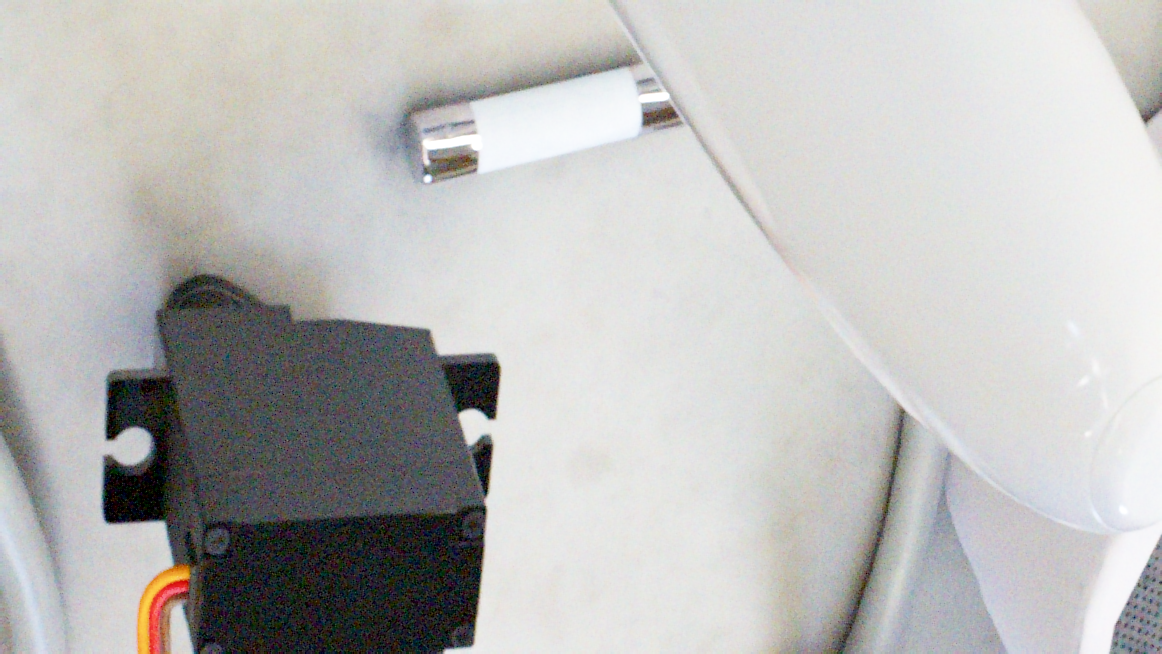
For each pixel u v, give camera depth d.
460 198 0.331
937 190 0.123
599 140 0.331
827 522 0.380
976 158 0.123
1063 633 0.357
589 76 0.331
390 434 0.301
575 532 0.360
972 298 0.121
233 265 0.319
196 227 0.315
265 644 0.293
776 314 0.362
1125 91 0.129
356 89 0.318
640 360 0.354
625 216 0.344
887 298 0.125
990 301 0.121
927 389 0.124
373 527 0.292
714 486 0.368
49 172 0.303
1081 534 0.354
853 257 0.126
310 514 0.289
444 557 0.297
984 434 0.122
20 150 0.300
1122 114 0.126
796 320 0.364
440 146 0.320
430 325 0.336
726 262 0.354
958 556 0.395
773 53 0.130
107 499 0.302
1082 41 0.128
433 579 0.298
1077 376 0.119
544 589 0.361
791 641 0.386
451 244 0.333
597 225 0.343
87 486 0.321
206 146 0.312
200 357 0.303
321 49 0.314
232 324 0.308
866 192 0.125
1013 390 0.121
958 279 0.122
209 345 0.304
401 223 0.329
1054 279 0.120
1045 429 0.120
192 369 0.301
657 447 0.361
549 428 0.351
